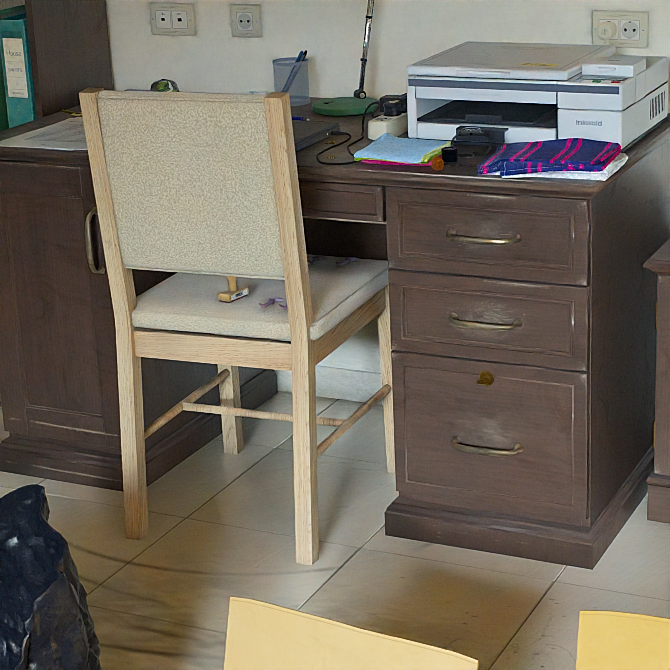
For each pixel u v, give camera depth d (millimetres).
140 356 3285
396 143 3213
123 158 3107
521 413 3142
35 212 3510
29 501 2494
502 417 3163
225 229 3086
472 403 3182
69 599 2318
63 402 3636
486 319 3114
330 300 3240
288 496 3547
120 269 3215
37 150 3432
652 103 3287
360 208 3159
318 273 3386
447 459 3244
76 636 2336
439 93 3254
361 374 4037
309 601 3089
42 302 3576
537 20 3581
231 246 3098
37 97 3826
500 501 3221
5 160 3500
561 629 2945
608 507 3260
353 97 3695
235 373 3731
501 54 3348
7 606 2569
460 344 3157
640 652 2069
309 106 3745
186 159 3056
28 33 3783
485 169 3030
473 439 3205
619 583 3102
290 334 3134
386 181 3104
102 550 3335
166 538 3375
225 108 2979
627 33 3494
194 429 3795
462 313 3132
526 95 3177
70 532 3422
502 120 3214
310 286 3312
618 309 3198
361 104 3636
